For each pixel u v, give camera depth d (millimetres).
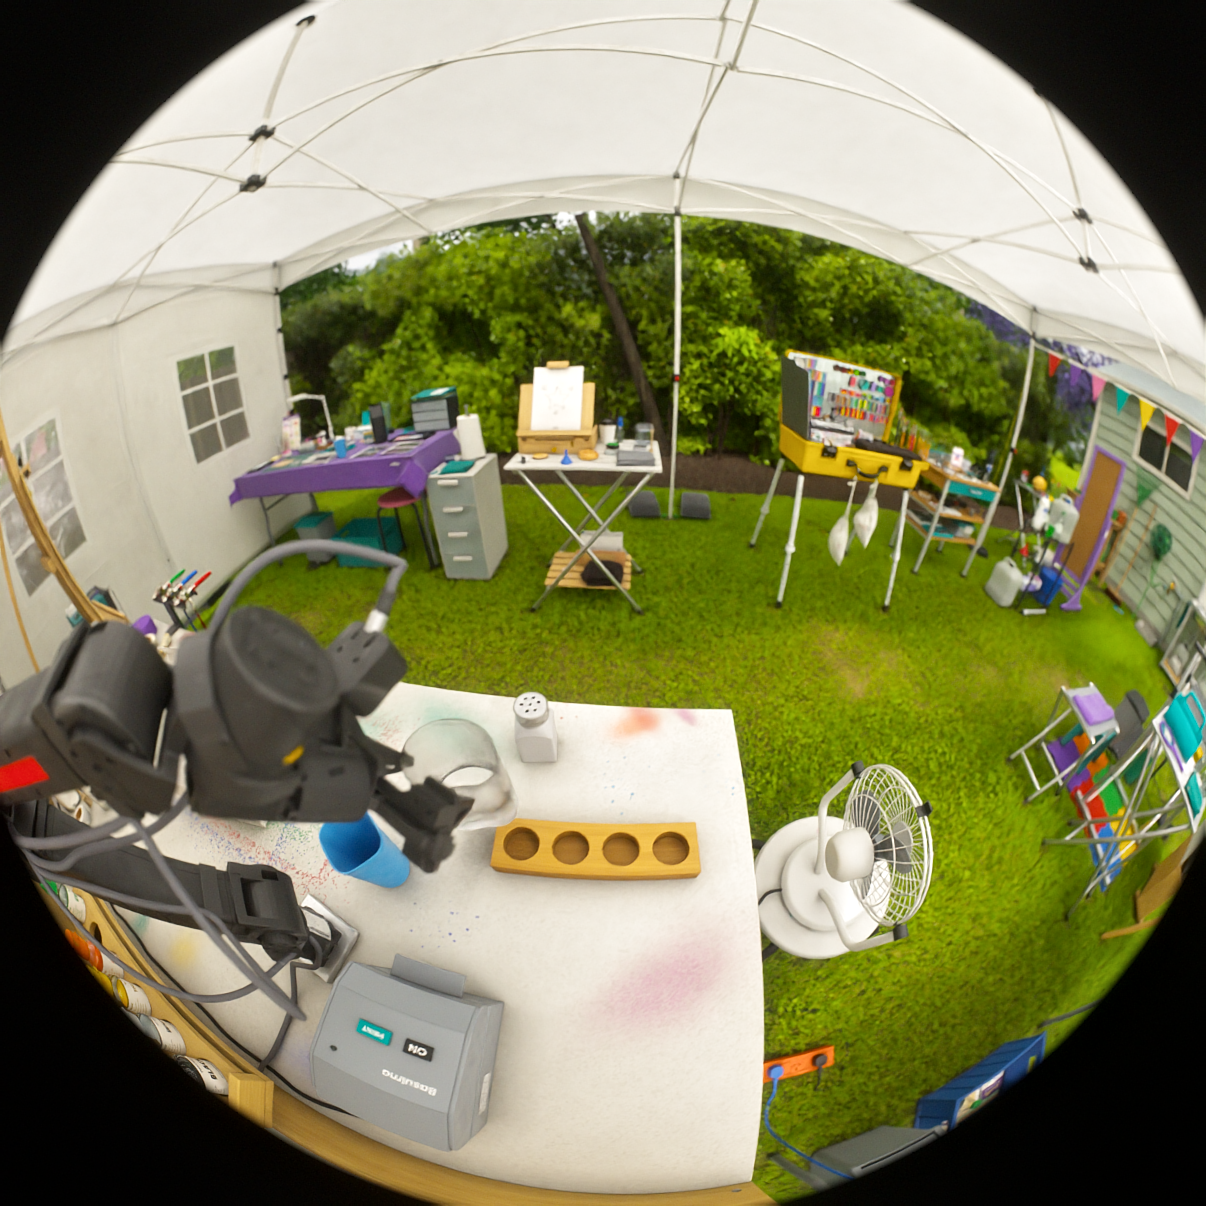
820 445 1559
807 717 1357
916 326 2730
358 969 164
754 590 2048
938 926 575
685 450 4340
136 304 634
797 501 1738
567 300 3521
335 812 162
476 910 294
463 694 543
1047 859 544
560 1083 138
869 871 360
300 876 276
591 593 2020
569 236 2879
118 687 67
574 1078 145
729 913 294
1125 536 1614
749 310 3212
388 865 274
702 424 4115
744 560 2290
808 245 2805
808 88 557
